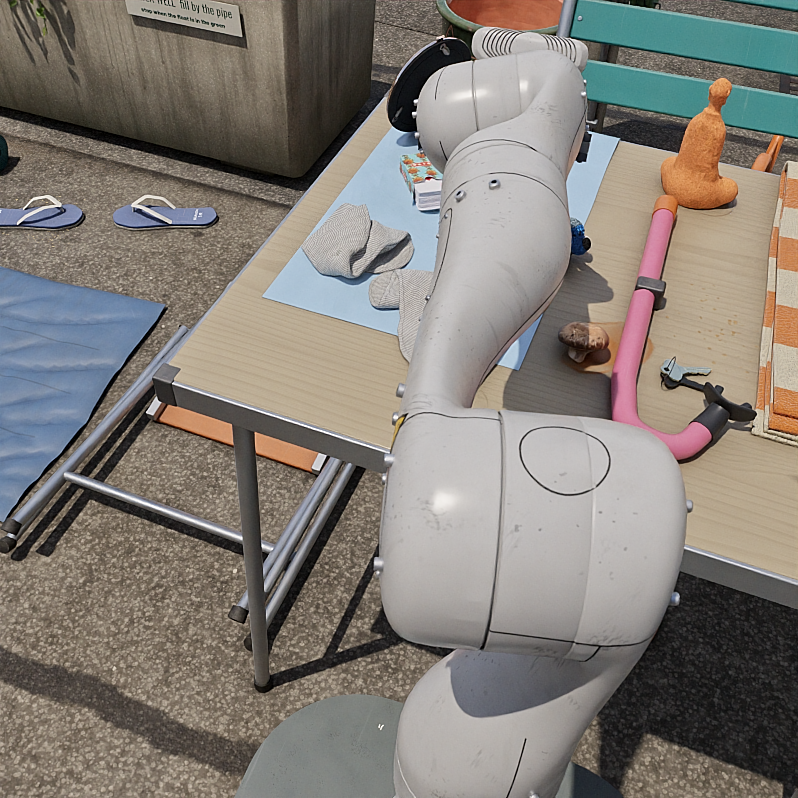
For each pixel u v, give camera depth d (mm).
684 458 759
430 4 3023
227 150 2226
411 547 294
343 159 1080
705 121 955
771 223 1009
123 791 1238
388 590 306
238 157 2229
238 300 898
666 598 300
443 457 302
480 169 450
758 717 1331
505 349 413
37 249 2063
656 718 1327
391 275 910
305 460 1631
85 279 1993
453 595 294
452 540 291
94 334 1837
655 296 888
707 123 954
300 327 872
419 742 440
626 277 937
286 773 969
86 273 2007
